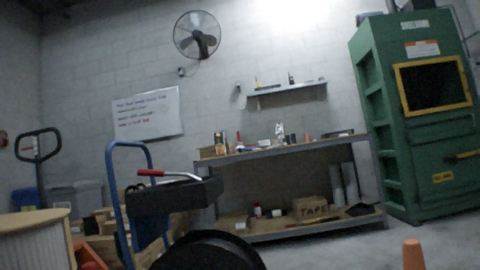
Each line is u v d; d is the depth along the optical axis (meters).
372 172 2.784
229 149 2.434
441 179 2.047
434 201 2.035
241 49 3.018
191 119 2.982
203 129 2.961
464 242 1.505
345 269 1.575
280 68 2.964
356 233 2.179
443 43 2.168
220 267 0.811
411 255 0.786
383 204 2.139
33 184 2.837
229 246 0.916
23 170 2.723
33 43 3.114
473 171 2.030
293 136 2.290
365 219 2.146
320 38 2.965
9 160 2.543
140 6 3.169
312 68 2.938
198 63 3.039
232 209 2.854
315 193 2.807
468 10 2.869
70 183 2.420
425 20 2.198
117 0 3.205
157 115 3.003
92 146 3.039
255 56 2.998
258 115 2.931
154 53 3.091
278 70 2.964
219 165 2.909
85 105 3.096
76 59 3.168
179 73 2.994
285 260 1.896
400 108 2.116
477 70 2.092
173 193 0.757
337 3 2.991
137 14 3.161
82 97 3.109
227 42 3.038
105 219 2.154
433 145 2.079
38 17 3.226
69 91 3.132
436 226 1.909
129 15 3.169
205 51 3.034
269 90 2.706
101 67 3.128
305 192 2.816
